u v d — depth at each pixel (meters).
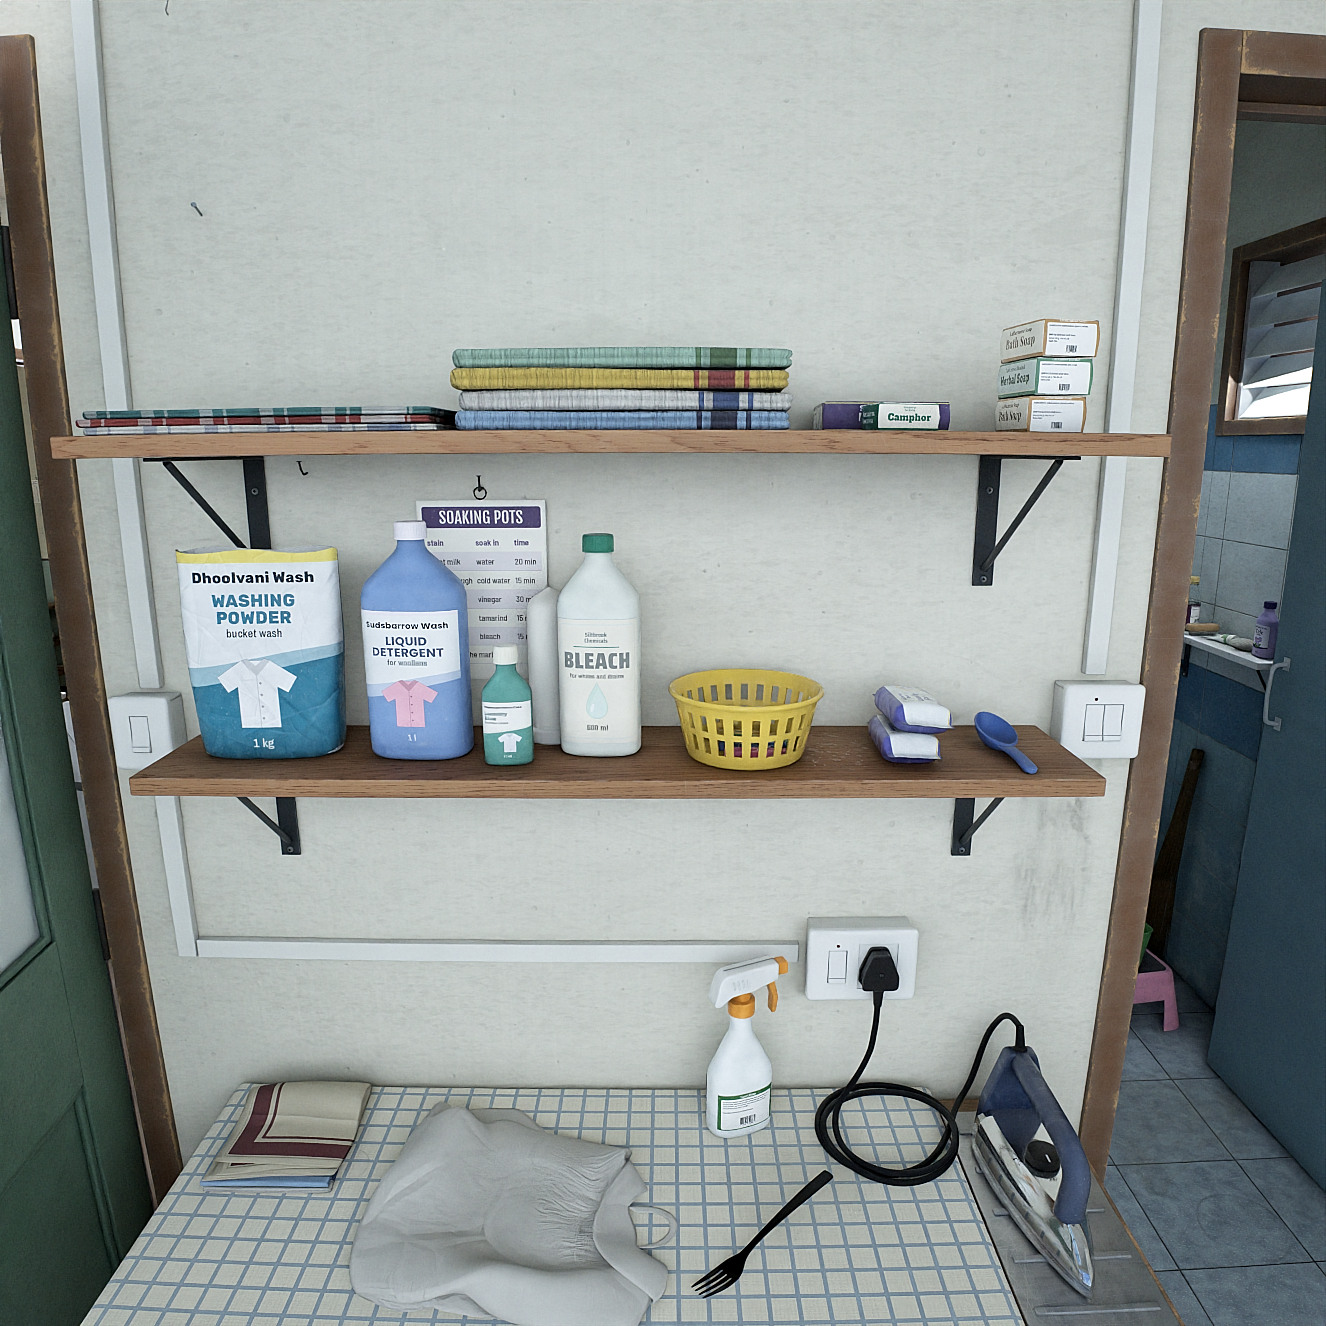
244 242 0.974
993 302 0.989
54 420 1.008
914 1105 1.156
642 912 1.152
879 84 0.940
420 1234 0.921
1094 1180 1.050
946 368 1.005
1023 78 0.938
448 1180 0.988
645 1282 0.885
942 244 0.976
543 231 0.973
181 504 1.038
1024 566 1.054
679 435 0.787
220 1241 0.939
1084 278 0.983
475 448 0.789
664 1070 1.204
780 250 0.978
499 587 1.054
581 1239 0.938
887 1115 1.139
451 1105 1.157
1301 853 2.082
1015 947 1.164
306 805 1.120
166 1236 0.942
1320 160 2.195
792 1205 0.966
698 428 0.807
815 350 1.001
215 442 0.788
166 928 1.159
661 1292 0.881
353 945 1.147
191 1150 1.236
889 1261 0.923
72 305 0.988
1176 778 2.915
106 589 1.060
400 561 0.928
